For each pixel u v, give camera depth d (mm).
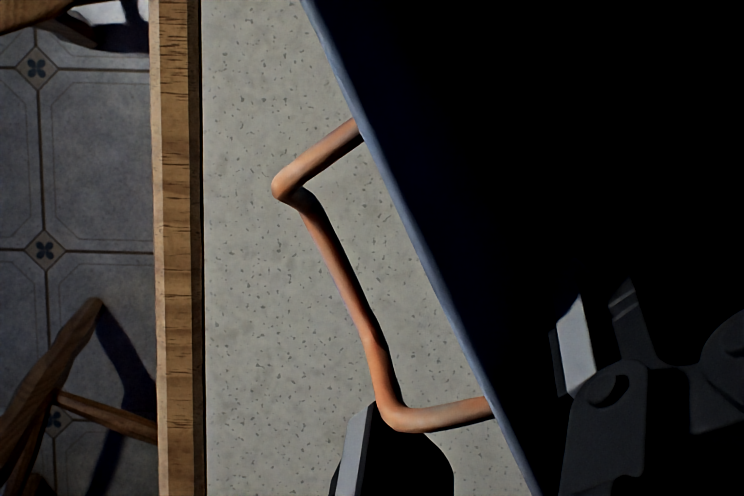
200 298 287
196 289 286
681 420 114
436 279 139
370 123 135
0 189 1210
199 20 272
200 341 290
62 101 1186
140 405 1263
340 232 281
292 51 271
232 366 290
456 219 142
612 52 265
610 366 124
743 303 279
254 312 287
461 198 144
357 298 189
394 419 162
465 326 141
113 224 1215
